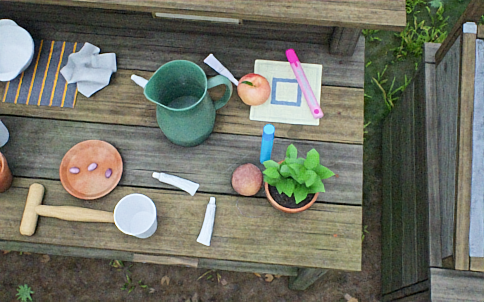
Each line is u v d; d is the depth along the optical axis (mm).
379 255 2068
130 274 2039
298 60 1355
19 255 2061
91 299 2008
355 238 1227
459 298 1433
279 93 1344
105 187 1253
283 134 1311
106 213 1218
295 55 1358
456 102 1455
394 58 2351
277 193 1166
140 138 1306
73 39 1396
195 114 1157
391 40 2381
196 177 1274
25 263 2051
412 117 1804
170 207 1249
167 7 1008
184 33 1403
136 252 1232
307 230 1232
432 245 1481
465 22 1463
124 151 1294
